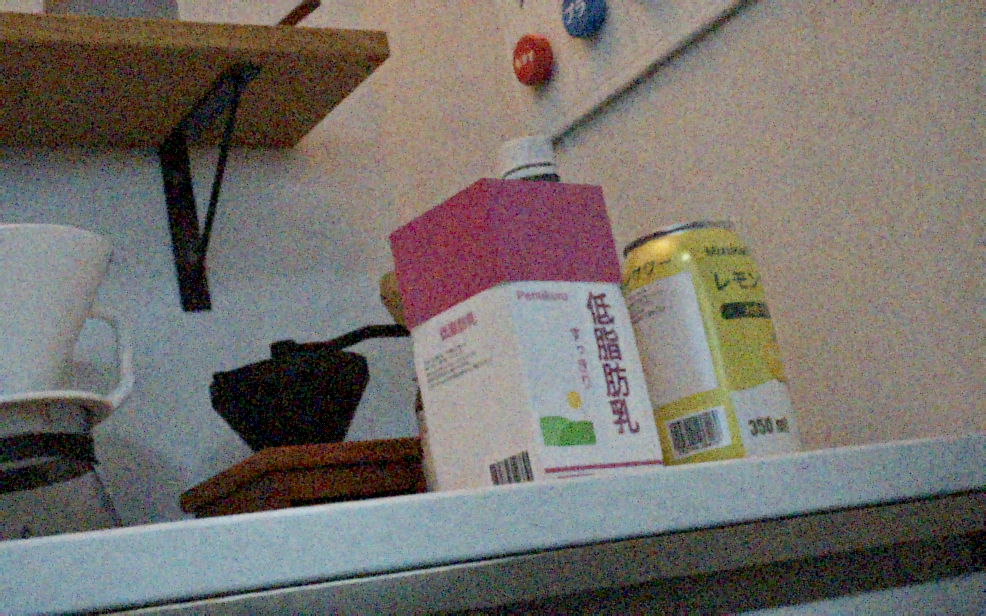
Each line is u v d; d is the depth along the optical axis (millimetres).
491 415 705
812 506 673
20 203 1064
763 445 755
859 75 815
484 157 1100
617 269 746
